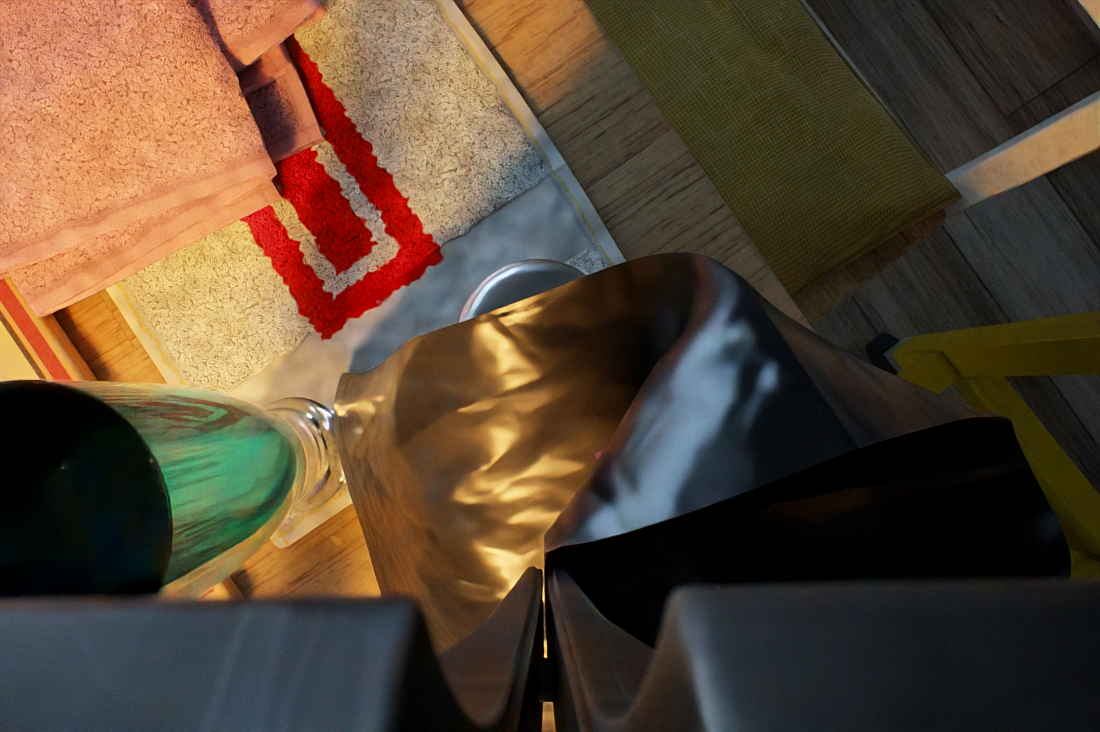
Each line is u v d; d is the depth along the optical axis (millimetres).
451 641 203
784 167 530
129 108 266
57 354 286
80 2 265
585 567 158
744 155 528
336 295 291
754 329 142
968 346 759
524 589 115
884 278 1024
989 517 175
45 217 274
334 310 291
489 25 298
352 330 290
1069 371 640
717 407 135
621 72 295
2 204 275
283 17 277
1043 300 1017
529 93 296
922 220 578
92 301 298
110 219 276
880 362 992
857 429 130
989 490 178
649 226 293
